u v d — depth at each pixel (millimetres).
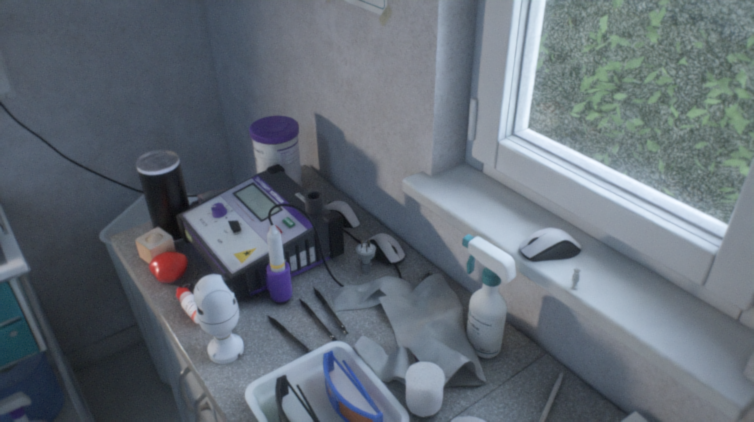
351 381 969
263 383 977
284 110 1612
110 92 1759
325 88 1394
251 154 1921
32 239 1813
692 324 853
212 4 1756
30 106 1647
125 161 1879
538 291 1043
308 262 1215
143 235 1269
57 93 1674
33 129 1678
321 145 1509
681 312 873
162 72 1825
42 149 1715
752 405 757
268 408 968
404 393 993
